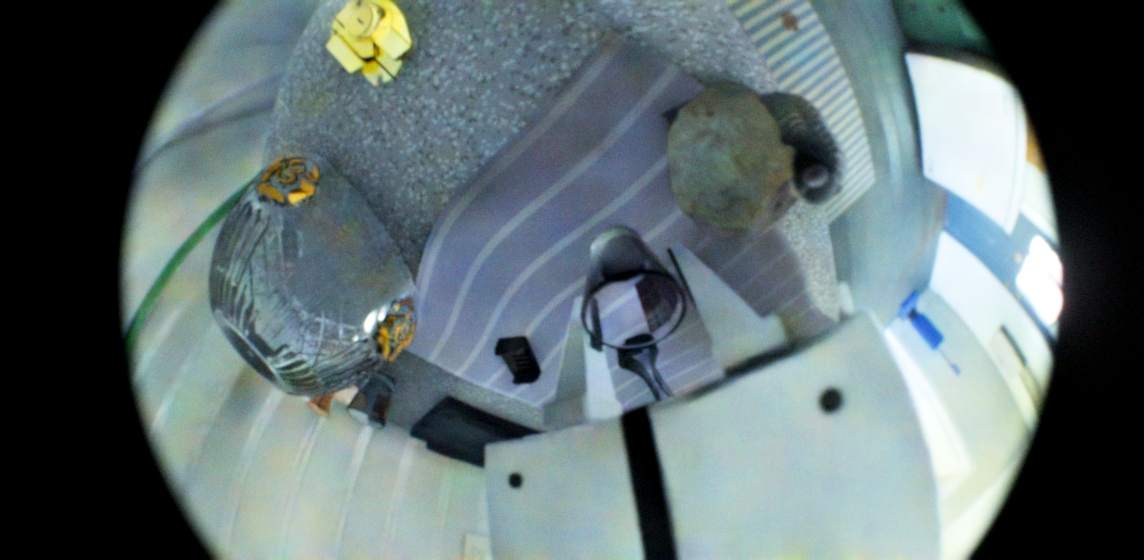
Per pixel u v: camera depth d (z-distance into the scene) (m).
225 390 0.122
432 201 0.138
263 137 0.286
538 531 0.062
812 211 0.149
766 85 0.102
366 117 0.101
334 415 0.270
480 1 0.075
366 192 0.128
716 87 0.091
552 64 0.100
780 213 0.084
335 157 0.110
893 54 0.451
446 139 0.118
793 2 0.478
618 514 0.054
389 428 0.335
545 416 0.104
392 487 0.273
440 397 0.273
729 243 0.162
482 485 0.393
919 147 0.739
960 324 1.044
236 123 0.197
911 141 0.737
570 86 0.106
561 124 0.118
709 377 0.262
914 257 1.292
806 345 0.051
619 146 0.126
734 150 0.079
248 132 0.239
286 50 0.216
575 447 0.072
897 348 1.735
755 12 0.553
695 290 0.101
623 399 0.276
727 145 0.081
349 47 0.067
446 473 0.360
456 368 0.233
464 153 0.124
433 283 0.172
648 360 0.234
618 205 0.146
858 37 0.483
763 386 0.052
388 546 0.197
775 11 0.530
